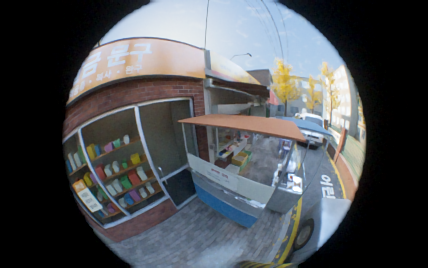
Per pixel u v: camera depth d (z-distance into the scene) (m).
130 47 0.368
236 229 1.206
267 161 3.237
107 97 0.482
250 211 0.910
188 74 1.163
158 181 1.282
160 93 1.040
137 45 0.424
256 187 0.756
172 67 0.940
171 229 1.164
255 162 3.293
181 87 1.261
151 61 0.693
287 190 1.071
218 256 0.666
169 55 0.829
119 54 0.309
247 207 0.923
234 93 2.471
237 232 1.137
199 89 1.535
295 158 2.963
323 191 1.078
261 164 3.125
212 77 1.625
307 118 3.275
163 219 1.329
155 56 0.697
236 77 2.198
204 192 1.513
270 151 3.910
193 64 1.164
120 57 0.347
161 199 1.359
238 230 1.177
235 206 1.071
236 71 2.149
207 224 1.368
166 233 1.041
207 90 1.686
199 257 0.636
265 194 0.705
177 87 1.210
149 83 0.874
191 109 1.568
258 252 0.597
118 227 0.440
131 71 0.560
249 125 0.719
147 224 1.005
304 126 0.804
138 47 0.454
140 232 0.813
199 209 1.732
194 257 0.625
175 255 0.591
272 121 0.871
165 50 0.750
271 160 3.254
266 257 0.418
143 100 0.887
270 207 1.361
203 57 1.254
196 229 1.246
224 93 2.115
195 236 1.089
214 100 1.899
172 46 0.788
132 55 0.461
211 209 1.730
